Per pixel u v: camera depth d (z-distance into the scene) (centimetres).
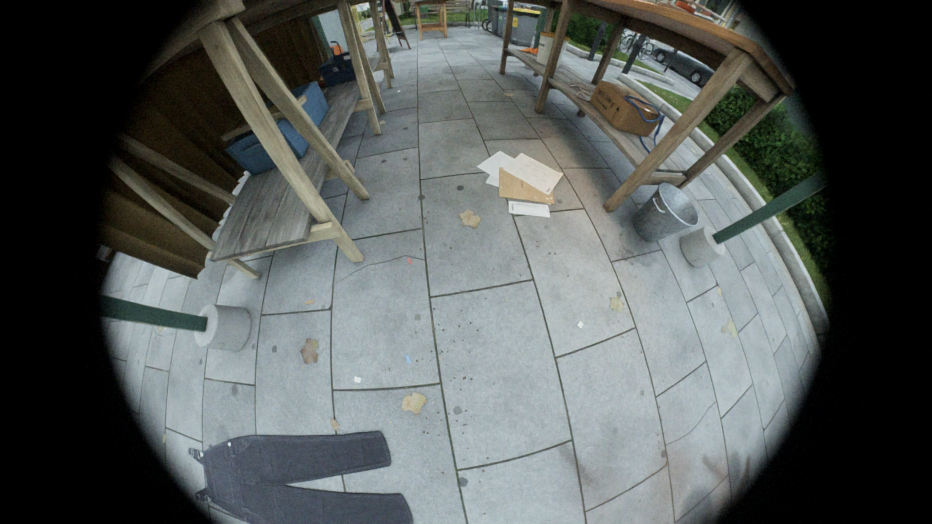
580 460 41.6
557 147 106.5
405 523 32.3
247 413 42.7
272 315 60.7
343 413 48.0
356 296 65.9
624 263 72.7
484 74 166.5
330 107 83.3
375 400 50.9
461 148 102.7
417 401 51.4
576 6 60.9
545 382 54.0
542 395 52.2
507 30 127.0
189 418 35.2
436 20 435.5
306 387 50.5
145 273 63.0
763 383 40.6
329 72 93.1
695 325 58.8
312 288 66.5
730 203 97.8
